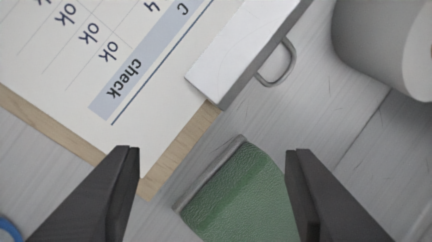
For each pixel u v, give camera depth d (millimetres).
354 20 415
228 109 413
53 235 91
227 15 378
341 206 103
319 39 433
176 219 426
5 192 348
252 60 385
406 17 385
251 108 424
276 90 430
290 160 126
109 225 101
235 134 425
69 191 371
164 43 362
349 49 428
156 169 396
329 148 484
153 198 408
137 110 369
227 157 420
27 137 343
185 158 409
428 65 405
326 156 486
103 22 336
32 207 362
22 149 344
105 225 102
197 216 402
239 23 381
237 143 421
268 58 415
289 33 416
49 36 323
